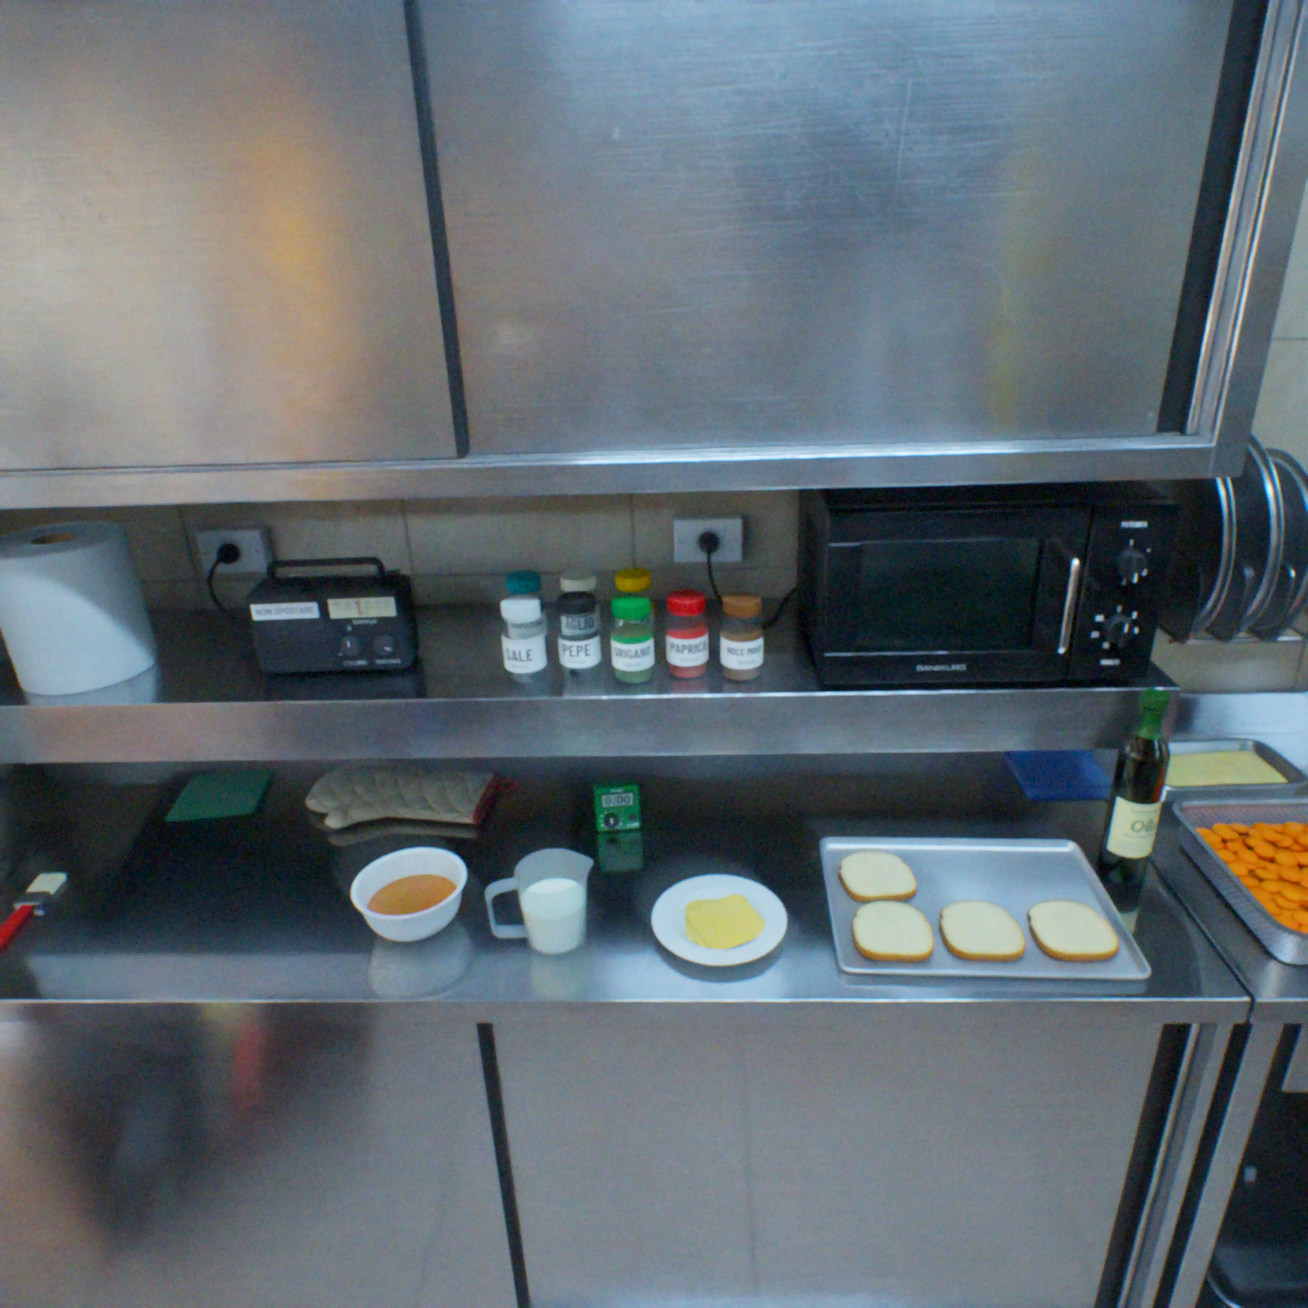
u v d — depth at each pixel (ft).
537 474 3.983
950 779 5.501
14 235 3.727
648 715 4.550
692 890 4.567
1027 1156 4.504
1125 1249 4.830
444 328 3.810
